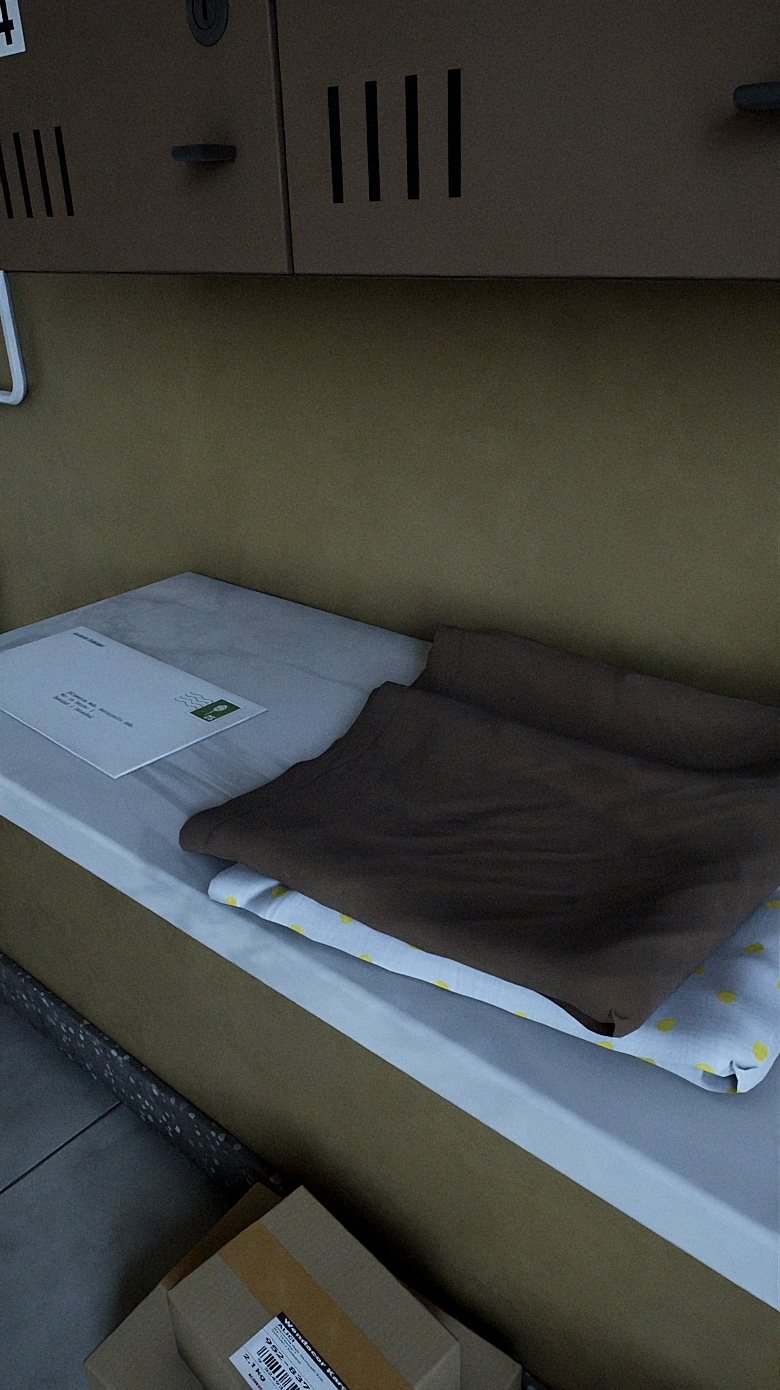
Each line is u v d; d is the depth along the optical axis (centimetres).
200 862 47.4
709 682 58.0
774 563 53.0
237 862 47.3
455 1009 38.1
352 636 72.4
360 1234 110.5
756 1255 29.8
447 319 61.1
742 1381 77.4
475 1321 100.7
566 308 55.7
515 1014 37.7
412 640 71.4
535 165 38.1
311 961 40.9
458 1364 86.3
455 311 60.5
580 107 36.2
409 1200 100.9
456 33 38.3
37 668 68.5
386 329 64.4
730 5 31.9
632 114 35.1
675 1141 32.4
